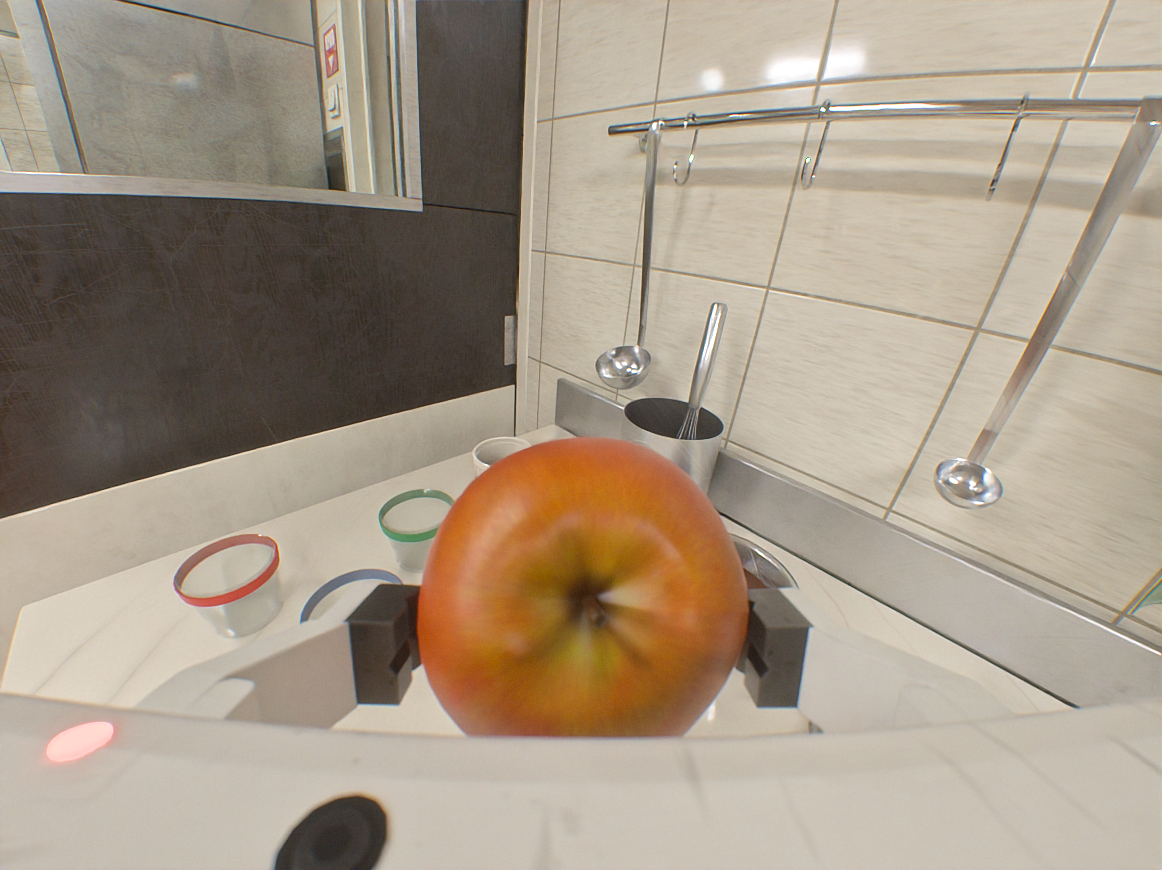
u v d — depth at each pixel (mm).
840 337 412
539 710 60
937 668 58
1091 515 305
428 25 491
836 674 67
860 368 406
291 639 63
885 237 361
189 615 333
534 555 65
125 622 316
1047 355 303
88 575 433
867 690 63
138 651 297
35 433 363
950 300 340
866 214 367
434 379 706
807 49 359
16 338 331
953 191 318
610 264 598
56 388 365
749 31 388
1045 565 335
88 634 301
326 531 449
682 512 71
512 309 776
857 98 345
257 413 519
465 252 660
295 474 585
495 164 639
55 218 324
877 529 418
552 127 604
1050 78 257
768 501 500
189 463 479
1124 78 231
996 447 342
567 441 84
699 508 74
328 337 553
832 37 342
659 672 63
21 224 309
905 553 403
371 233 544
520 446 599
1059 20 244
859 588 463
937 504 387
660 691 62
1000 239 305
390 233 563
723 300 491
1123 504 289
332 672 67
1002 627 355
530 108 619
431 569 73
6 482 356
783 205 415
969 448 357
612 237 582
